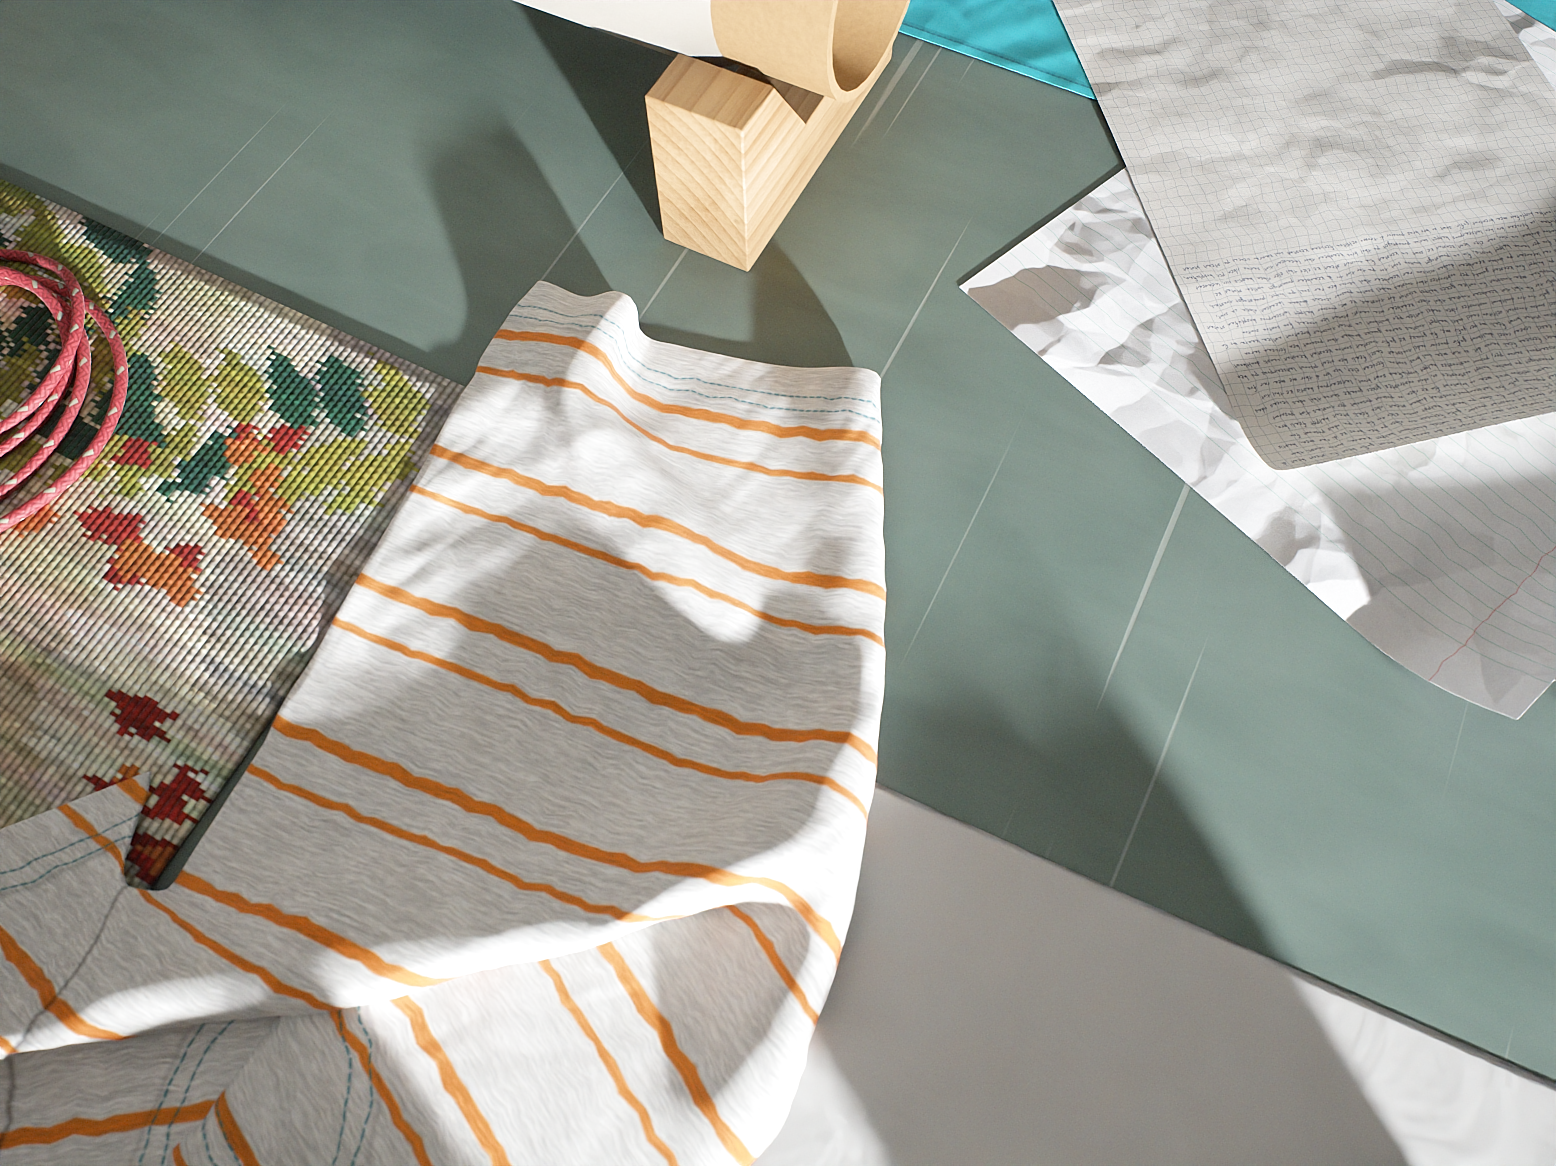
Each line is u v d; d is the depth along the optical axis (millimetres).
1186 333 461
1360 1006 351
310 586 412
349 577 414
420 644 403
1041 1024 350
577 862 362
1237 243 481
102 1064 344
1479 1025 349
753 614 401
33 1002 335
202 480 432
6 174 504
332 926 346
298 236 486
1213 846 374
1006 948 360
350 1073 338
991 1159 334
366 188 497
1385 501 427
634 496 410
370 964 340
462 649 401
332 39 538
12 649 402
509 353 450
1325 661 401
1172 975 356
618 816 373
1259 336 459
